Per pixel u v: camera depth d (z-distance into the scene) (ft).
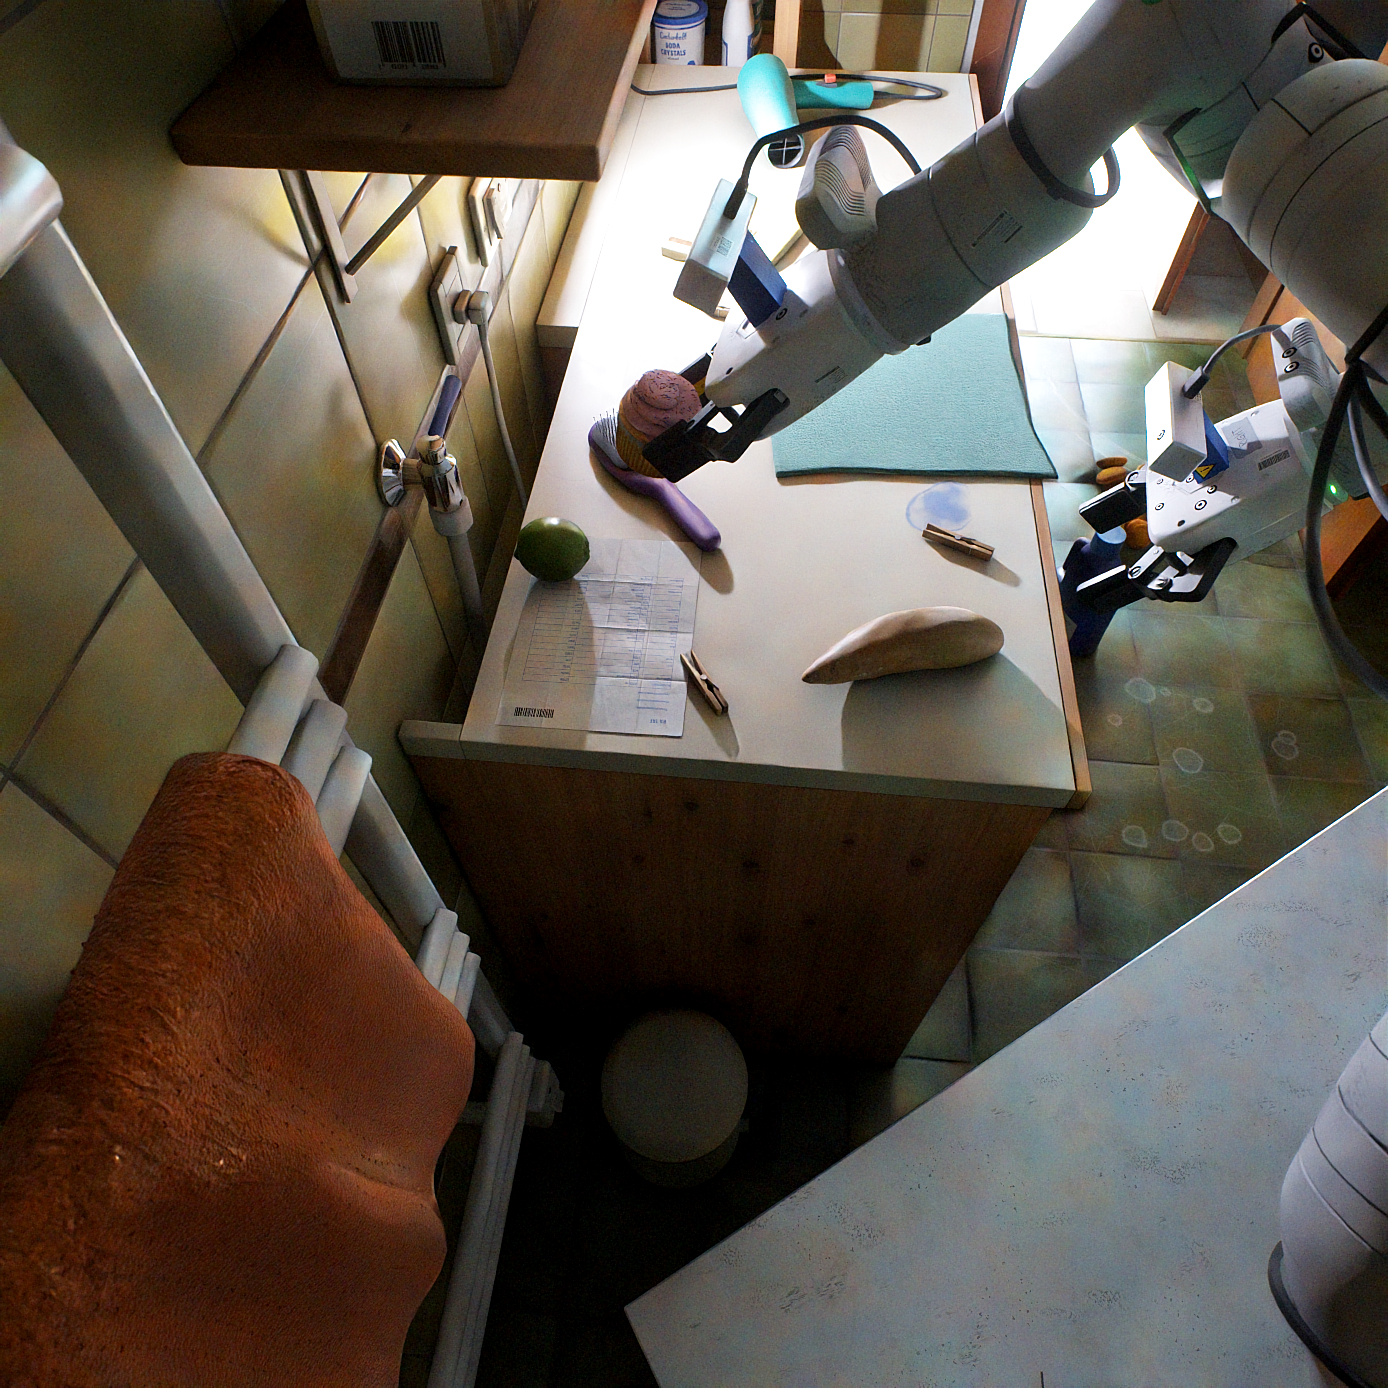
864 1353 2.194
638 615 3.004
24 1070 1.415
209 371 1.739
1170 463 1.969
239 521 1.873
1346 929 2.769
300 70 1.689
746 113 4.786
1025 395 3.622
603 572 3.113
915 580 3.081
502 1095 2.981
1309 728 6.248
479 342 3.263
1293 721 6.281
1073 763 2.676
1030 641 2.929
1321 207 1.133
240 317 1.824
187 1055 1.124
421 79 1.630
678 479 2.053
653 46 5.596
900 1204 2.370
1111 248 9.623
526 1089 3.274
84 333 0.988
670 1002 4.522
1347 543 6.574
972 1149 2.441
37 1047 1.438
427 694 3.015
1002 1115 2.487
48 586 1.388
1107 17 1.314
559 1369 4.296
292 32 1.786
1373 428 1.850
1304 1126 2.464
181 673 1.724
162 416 1.123
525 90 1.632
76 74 1.369
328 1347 1.615
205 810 1.230
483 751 2.777
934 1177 2.404
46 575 1.383
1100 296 9.137
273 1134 1.309
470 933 3.703
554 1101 3.784
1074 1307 2.241
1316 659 6.575
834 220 1.515
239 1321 1.351
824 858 3.118
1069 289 9.211
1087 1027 2.616
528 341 3.885
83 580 1.458
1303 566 7.081
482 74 1.619
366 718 2.561
